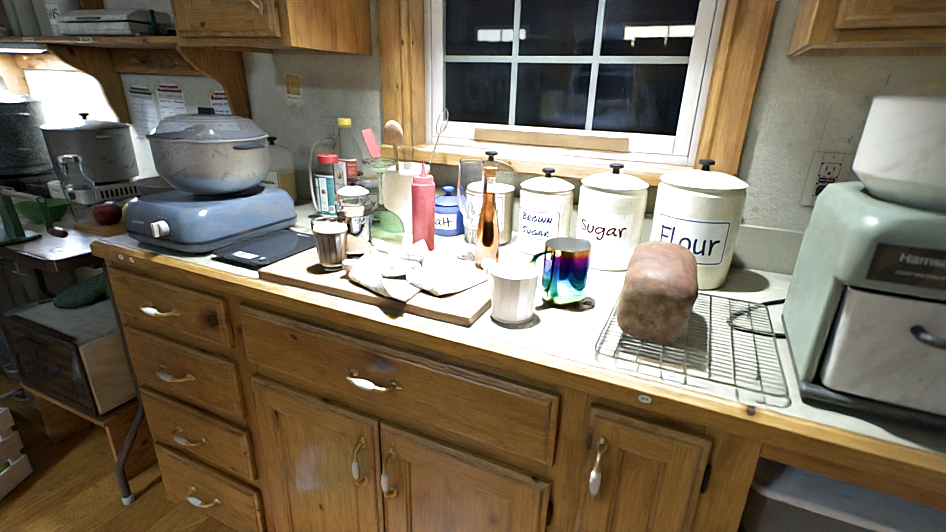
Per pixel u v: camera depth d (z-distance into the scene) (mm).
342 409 1001
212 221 1106
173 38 1398
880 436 595
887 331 588
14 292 2357
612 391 706
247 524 1314
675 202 977
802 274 770
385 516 1051
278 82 1589
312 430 1070
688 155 1239
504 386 799
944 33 676
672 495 721
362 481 1014
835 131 1008
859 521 687
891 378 604
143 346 1250
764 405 645
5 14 2093
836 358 625
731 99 1051
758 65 1010
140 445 1684
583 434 779
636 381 693
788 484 739
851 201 628
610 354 756
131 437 1547
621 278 1060
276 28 1135
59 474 1692
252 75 1627
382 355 891
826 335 632
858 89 972
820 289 650
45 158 1845
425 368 855
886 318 584
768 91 1034
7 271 2319
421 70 1415
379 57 1402
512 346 771
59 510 1555
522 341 786
